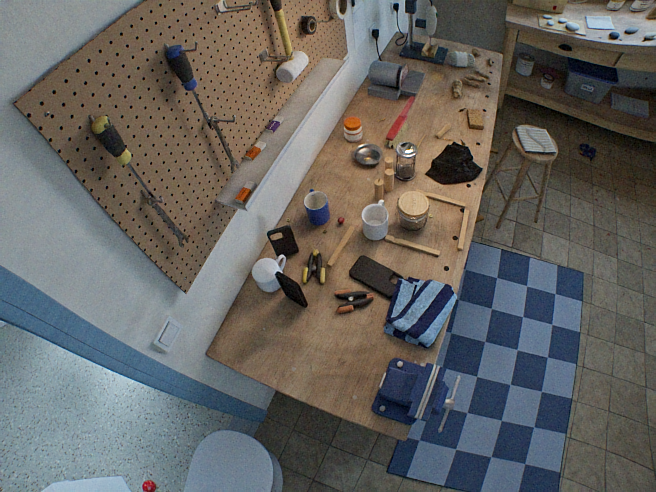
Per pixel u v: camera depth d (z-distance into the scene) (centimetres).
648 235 200.4
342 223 128.5
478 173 131.4
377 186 124.5
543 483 141.4
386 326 106.9
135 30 49.7
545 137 174.8
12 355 212.3
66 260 54.9
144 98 58.3
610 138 249.2
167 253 78.8
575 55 201.6
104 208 58.2
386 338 106.6
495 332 186.7
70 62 41.6
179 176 75.1
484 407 167.4
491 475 148.5
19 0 36.0
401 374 93.6
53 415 186.9
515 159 246.1
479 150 138.9
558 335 179.0
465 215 122.9
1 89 36.8
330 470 162.6
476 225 222.5
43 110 40.5
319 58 116.1
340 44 127.3
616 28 189.3
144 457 171.5
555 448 148.8
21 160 41.6
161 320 86.2
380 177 136.9
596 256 199.3
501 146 253.8
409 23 165.3
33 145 42.7
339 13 109.4
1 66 36.2
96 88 47.7
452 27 288.5
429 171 135.7
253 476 127.3
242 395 147.2
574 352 172.2
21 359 209.8
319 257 120.7
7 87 37.2
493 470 149.7
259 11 78.1
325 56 119.6
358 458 164.3
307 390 101.5
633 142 244.6
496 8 251.2
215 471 129.2
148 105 59.9
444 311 105.7
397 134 142.5
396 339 106.0
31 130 41.6
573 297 188.4
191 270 89.2
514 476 145.9
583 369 166.9
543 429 155.1
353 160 142.8
